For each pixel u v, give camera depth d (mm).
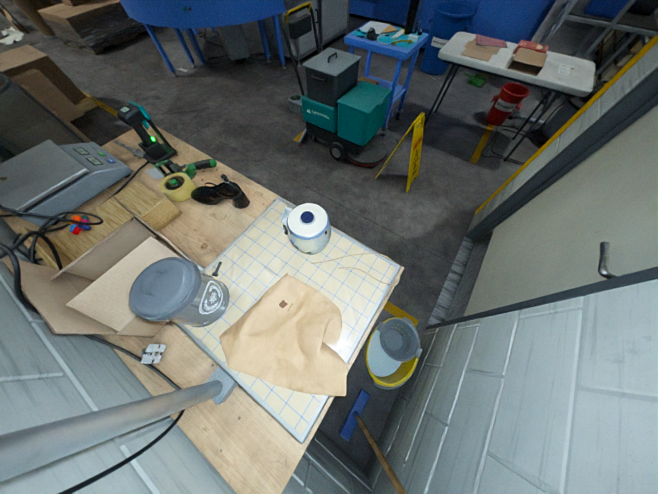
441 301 1514
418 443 807
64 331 394
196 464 465
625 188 695
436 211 1906
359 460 1116
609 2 2036
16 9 4706
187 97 2841
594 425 372
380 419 1198
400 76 3098
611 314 444
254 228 631
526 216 1203
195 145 2357
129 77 3119
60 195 738
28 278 453
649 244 537
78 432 204
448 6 2754
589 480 339
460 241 1756
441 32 2687
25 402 350
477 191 2019
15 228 765
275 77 3093
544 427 444
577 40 3743
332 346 478
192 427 494
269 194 839
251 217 785
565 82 1573
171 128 2510
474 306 1187
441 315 1468
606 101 907
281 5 2646
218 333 491
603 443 348
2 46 3716
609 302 461
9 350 407
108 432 233
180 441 490
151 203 804
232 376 451
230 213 794
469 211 1905
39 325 506
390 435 1048
